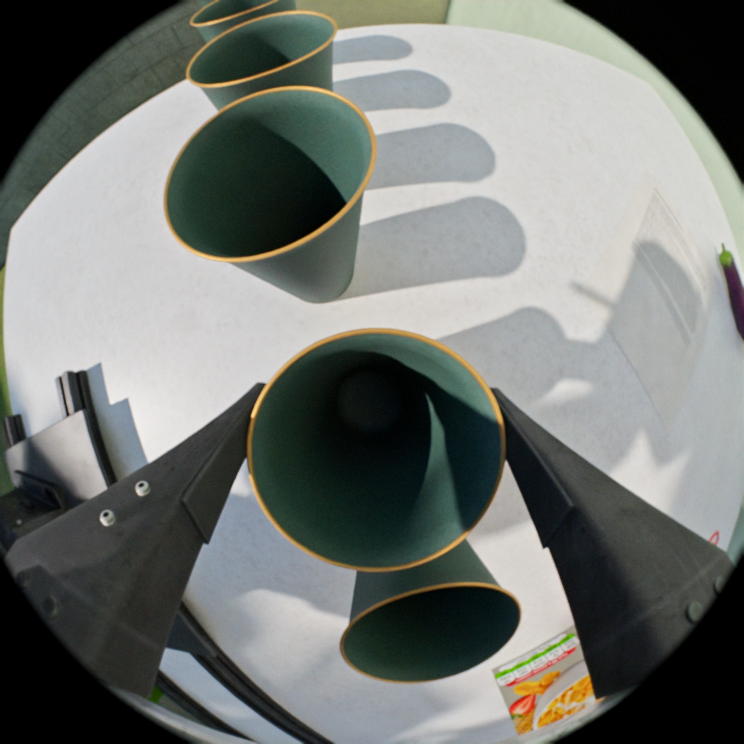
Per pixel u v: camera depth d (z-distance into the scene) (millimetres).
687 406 227
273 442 92
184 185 83
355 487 132
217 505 60
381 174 213
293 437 114
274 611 226
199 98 205
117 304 213
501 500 225
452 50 207
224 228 117
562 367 222
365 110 210
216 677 199
